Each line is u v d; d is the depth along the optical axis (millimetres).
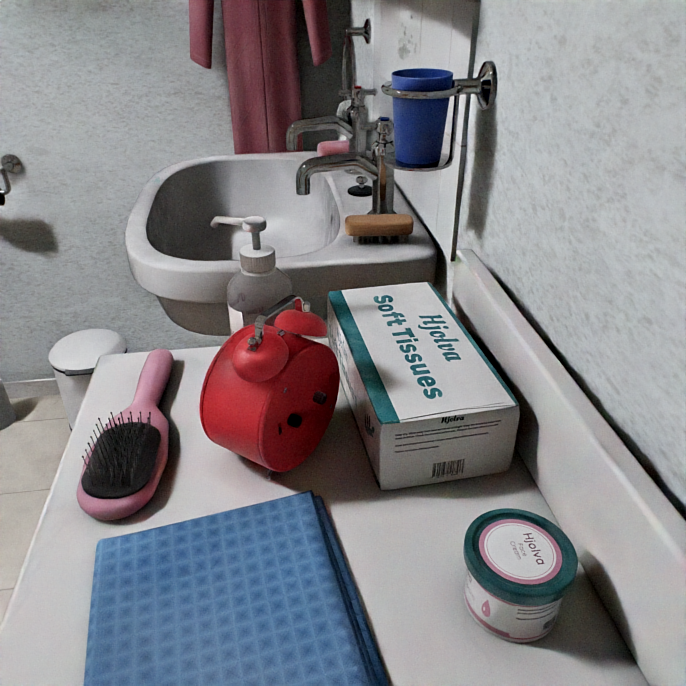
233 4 1423
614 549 406
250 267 597
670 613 353
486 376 534
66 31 1488
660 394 411
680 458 396
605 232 462
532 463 526
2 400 1821
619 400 460
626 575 394
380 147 900
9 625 421
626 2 418
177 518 497
